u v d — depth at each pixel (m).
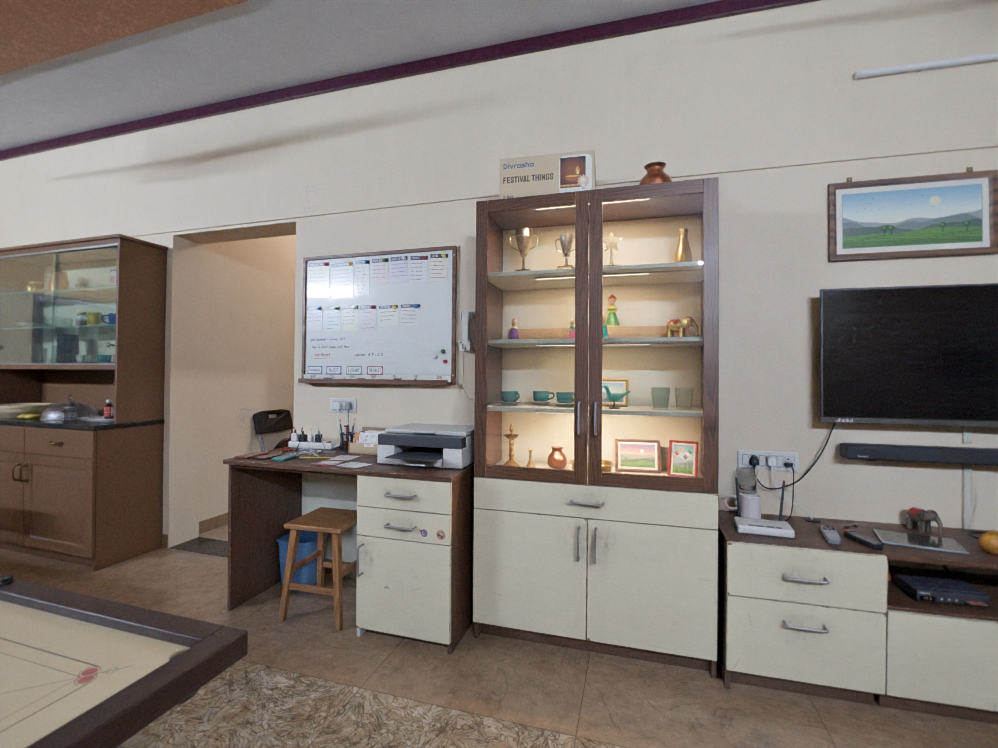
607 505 1.917
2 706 0.743
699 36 2.201
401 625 2.010
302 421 2.823
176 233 3.138
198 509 3.337
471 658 1.939
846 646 1.626
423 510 1.988
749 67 2.138
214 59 2.591
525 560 2.011
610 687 1.760
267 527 2.541
